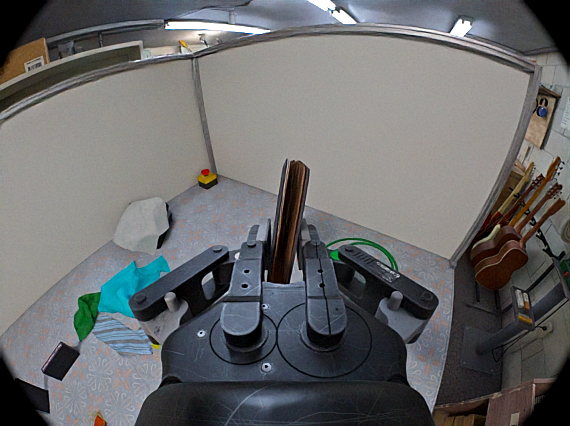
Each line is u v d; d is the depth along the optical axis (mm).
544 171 838
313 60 470
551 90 588
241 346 52
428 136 415
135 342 355
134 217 602
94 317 386
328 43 420
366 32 354
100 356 309
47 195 389
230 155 891
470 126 335
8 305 255
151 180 745
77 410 177
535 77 163
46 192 384
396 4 1128
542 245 763
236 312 57
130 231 563
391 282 78
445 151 405
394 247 600
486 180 365
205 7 1284
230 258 107
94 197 550
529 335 590
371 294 87
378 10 1387
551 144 733
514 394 241
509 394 261
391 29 310
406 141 457
